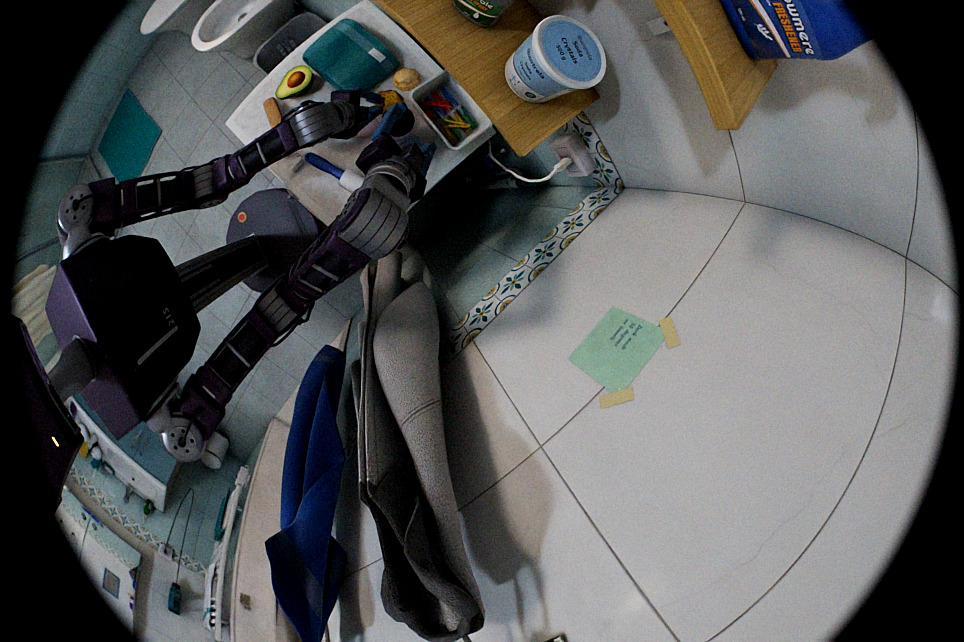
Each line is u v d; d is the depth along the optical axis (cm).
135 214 21.3
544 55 24.9
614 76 33.7
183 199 31.6
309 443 53.6
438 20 27.6
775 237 24.8
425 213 152.6
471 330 61.4
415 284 75.1
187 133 79.0
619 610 14.4
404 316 56.6
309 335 154.6
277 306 41.0
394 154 32.2
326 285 40.0
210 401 32.4
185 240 102.8
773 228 25.5
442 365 60.0
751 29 6.7
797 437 13.4
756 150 23.0
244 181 39.2
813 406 13.4
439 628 16.3
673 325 30.7
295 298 39.5
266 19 57.3
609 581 17.2
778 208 25.7
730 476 16.6
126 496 45.4
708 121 26.8
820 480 9.3
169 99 60.7
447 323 71.4
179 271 50.2
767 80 10.9
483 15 26.5
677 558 15.0
